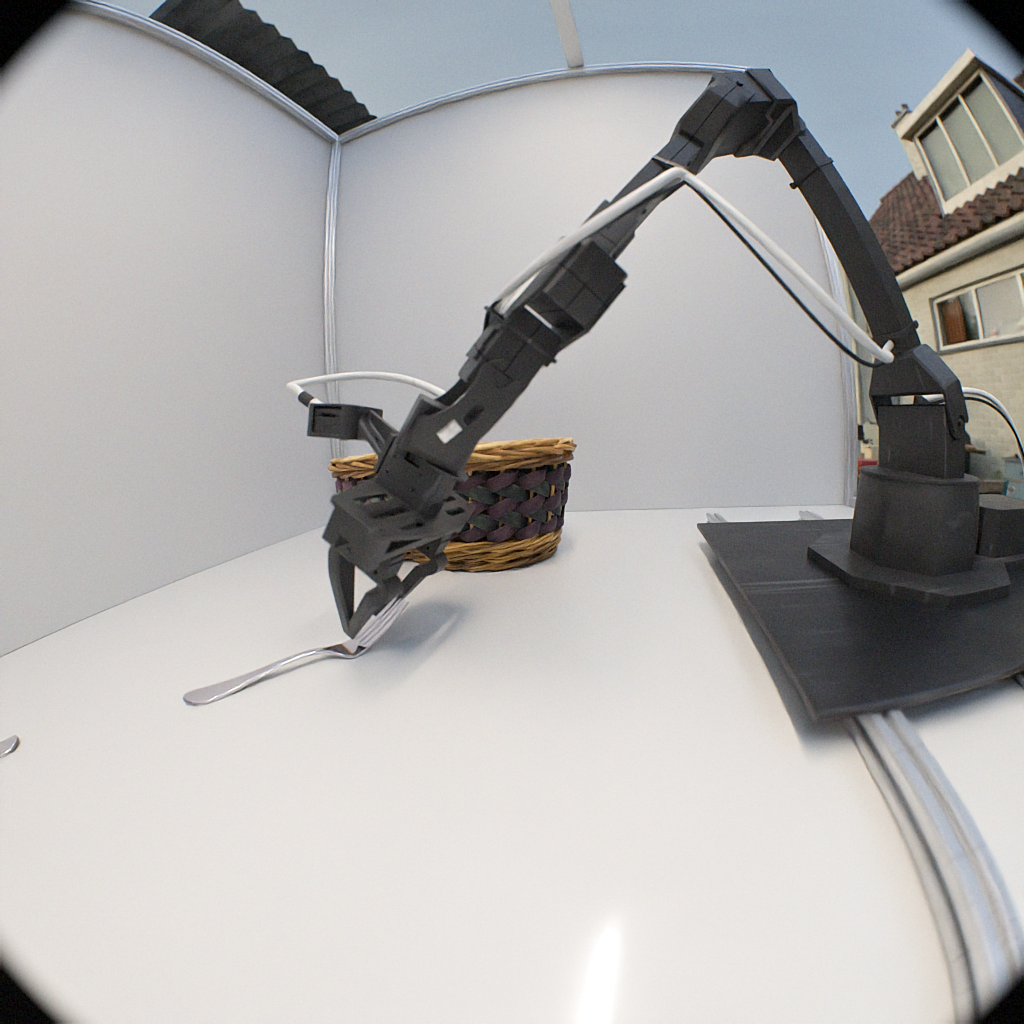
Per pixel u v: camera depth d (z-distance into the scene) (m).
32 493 0.259
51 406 0.276
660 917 0.088
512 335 0.239
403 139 0.690
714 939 0.074
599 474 0.752
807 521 0.450
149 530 0.441
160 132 0.292
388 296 0.780
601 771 0.165
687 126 0.195
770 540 0.392
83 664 0.228
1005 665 0.106
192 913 0.071
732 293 0.621
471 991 0.067
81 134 0.157
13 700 0.142
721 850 0.109
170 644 0.290
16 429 0.228
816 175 0.203
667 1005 0.055
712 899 0.090
